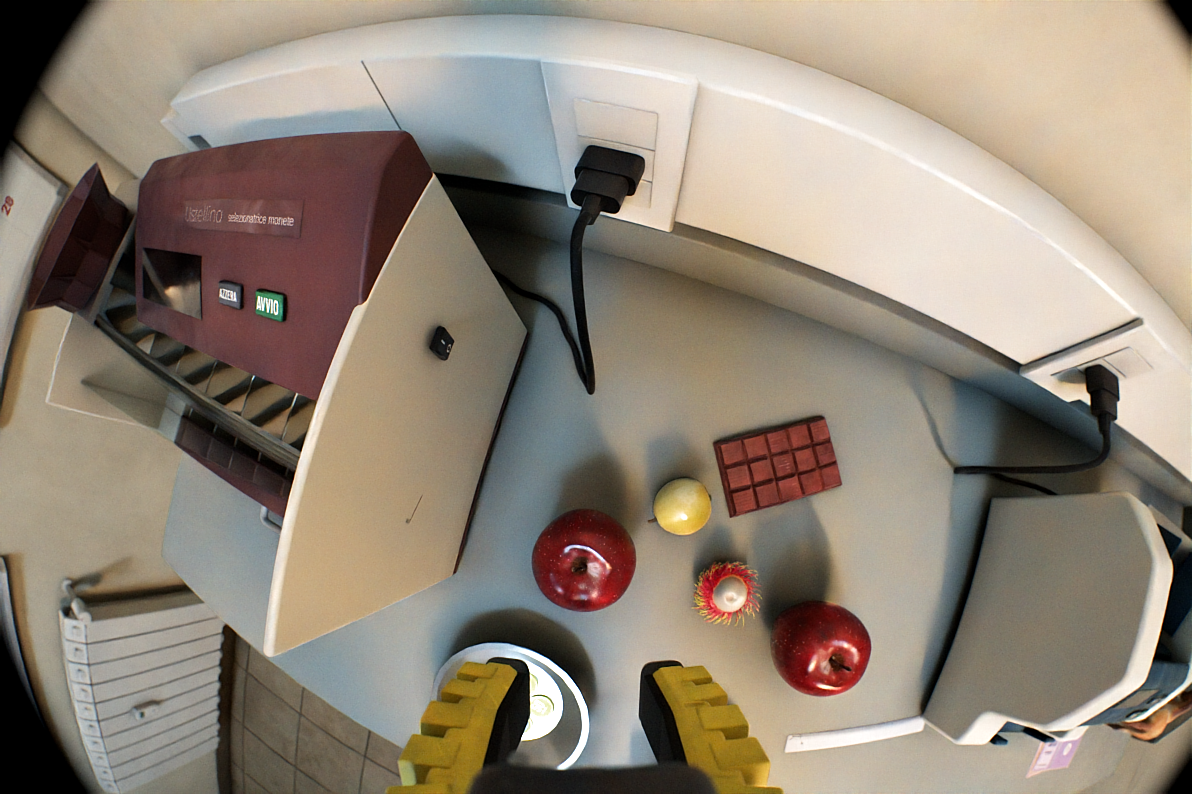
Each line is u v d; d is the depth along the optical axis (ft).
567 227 1.167
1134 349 0.455
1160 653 0.387
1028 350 0.701
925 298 0.735
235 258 0.460
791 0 0.406
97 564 1.583
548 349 1.181
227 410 0.631
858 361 1.174
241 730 3.071
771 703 0.941
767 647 0.983
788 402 1.144
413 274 0.540
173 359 0.727
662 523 0.967
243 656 3.372
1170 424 0.550
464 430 0.874
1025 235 0.456
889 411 1.137
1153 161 0.252
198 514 1.042
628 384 1.156
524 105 0.610
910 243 0.616
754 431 1.125
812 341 1.188
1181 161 0.200
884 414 1.134
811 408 1.140
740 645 0.986
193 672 2.402
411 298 0.553
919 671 0.940
